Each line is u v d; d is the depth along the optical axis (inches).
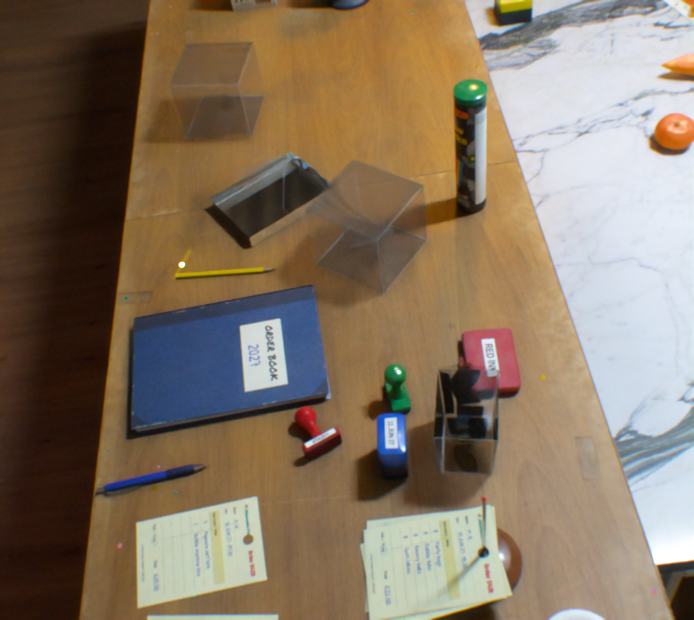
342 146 56.22
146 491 41.49
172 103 61.70
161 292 49.85
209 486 41.23
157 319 47.70
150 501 41.11
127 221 54.18
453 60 60.73
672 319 50.47
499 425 41.36
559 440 40.43
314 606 36.82
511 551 36.49
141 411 43.80
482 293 46.75
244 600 37.38
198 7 69.77
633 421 46.49
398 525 38.25
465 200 50.04
